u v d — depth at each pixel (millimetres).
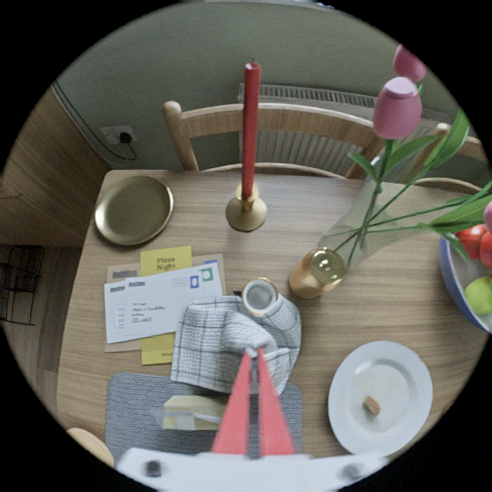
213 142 993
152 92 755
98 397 345
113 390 349
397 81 122
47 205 748
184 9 491
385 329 398
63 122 769
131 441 322
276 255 442
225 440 80
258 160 950
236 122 460
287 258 440
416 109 124
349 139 474
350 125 441
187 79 712
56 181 782
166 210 465
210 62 656
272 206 479
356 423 336
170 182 494
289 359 363
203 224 461
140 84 722
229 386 284
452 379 363
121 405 341
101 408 339
